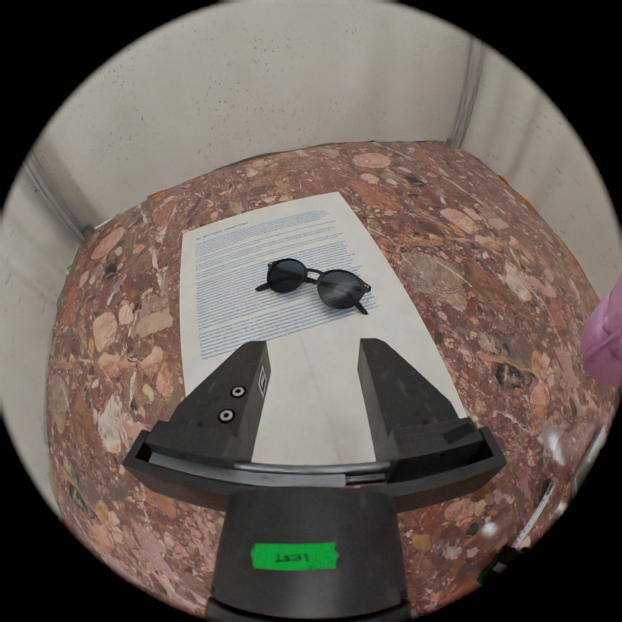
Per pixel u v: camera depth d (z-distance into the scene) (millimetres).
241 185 427
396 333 259
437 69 321
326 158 470
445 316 266
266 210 376
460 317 264
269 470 70
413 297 281
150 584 93
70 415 209
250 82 327
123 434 206
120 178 386
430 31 203
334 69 335
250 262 319
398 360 117
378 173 431
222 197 411
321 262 313
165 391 236
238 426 83
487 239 333
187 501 66
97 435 201
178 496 65
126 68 161
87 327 284
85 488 156
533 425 182
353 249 322
